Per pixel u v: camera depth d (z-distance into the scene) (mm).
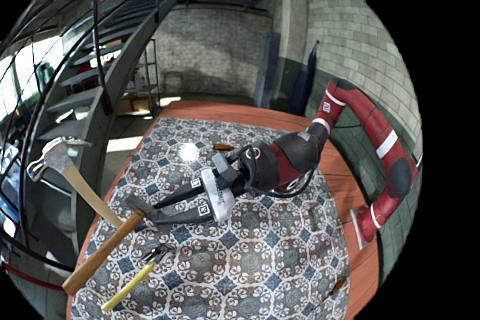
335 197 405
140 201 308
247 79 3308
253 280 245
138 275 216
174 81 3563
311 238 304
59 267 298
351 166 796
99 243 298
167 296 216
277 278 235
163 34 2658
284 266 259
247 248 319
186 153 614
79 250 551
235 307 190
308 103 1566
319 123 365
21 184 223
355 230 256
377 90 342
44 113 869
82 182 196
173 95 3598
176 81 3560
